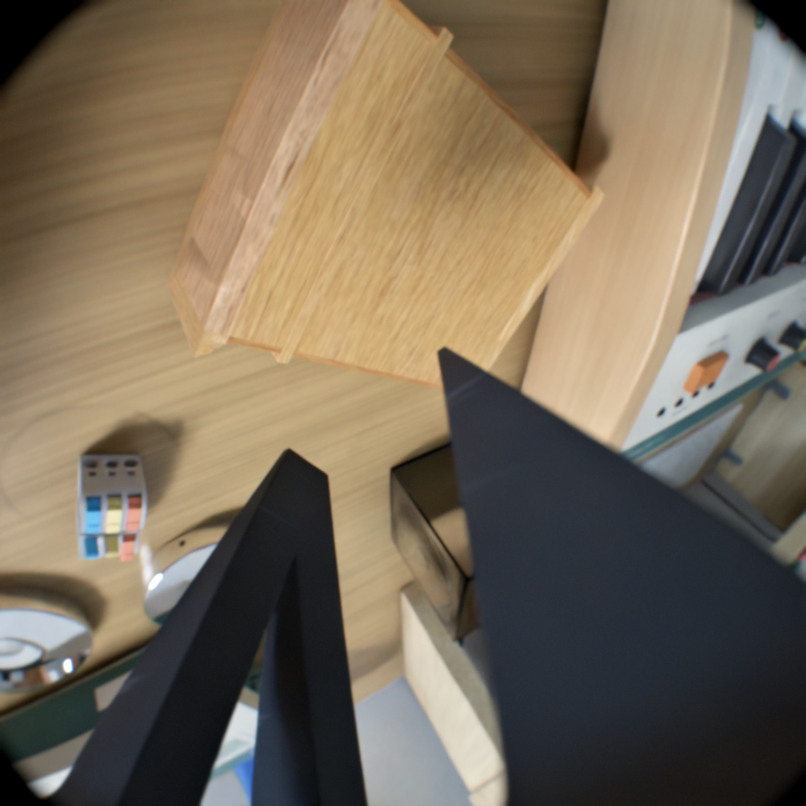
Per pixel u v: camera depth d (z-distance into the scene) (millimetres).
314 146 95
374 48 87
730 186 172
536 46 144
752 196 173
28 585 173
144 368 147
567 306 209
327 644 71
